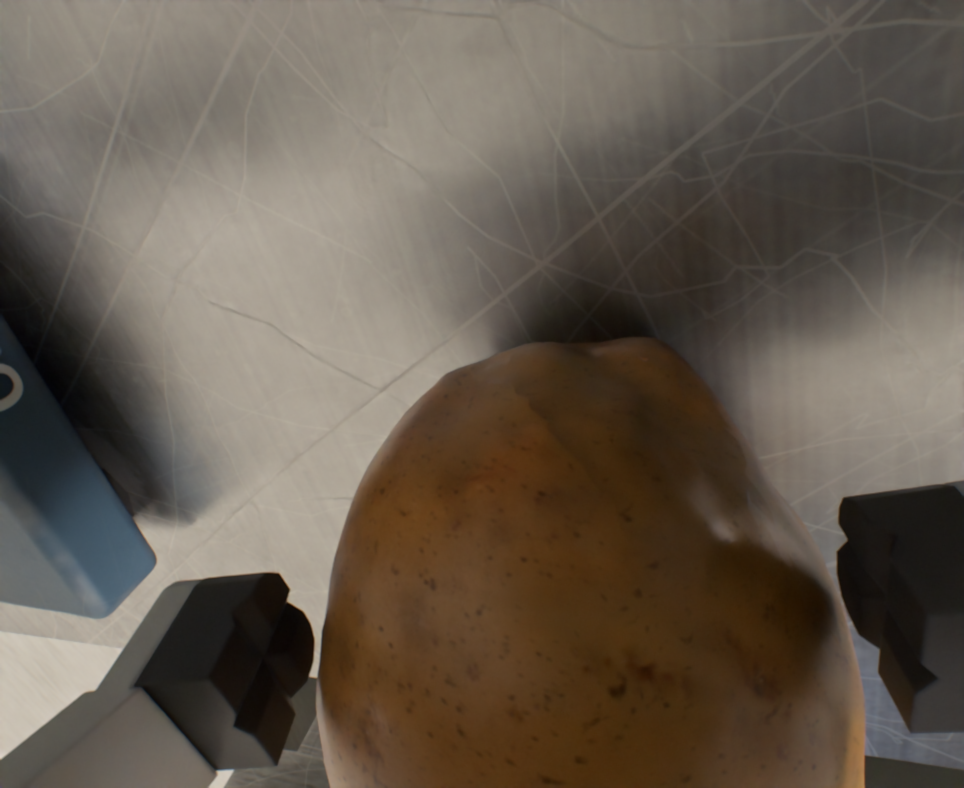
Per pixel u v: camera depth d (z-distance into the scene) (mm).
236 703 67
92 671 495
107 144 107
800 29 69
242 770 370
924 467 93
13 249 129
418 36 82
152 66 96
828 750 59
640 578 55
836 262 81
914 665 56
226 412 136
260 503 151
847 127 73
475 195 92
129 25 94
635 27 74
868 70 69
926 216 75
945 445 90
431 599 59
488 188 91
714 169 80
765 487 74
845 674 65
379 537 67
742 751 54
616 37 75
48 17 97
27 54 102
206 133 100
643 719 52
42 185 117
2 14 100
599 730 51
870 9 66
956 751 123
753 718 56
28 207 121
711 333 92
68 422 144
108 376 142
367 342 113
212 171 104
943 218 75
